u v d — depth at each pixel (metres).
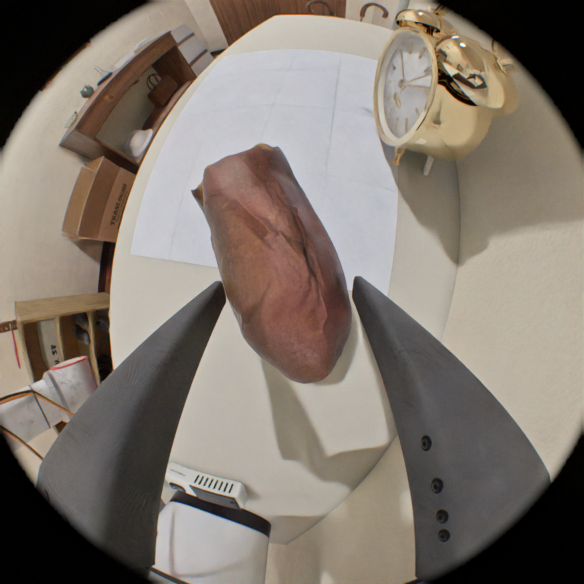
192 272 0.145
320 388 0.143
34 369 0.315
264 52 0.121
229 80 0.129
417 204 0.128
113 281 0.155
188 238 0.143
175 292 0.148
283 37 0.115
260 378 0.147
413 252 0.132
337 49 0.114
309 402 0.145
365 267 0.135
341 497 0.153
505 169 0.057
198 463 0.163
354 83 0.120
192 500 0.151
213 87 0.131
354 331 0.139
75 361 0.202
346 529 0.100
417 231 0.130
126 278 0.152
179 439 0.162
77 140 0.314
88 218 0.583
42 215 0.353
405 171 0.127
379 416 0.141
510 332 0.062
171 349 0.054
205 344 0.077
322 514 0.159
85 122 0.257
